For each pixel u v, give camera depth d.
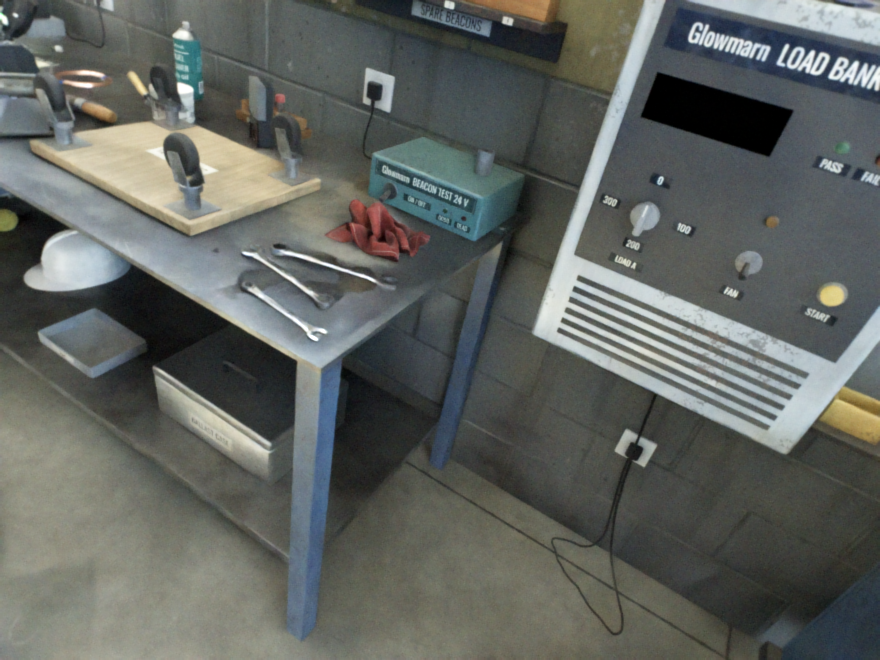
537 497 1.706
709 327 0.930
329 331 0.817
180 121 1.320
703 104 0.793
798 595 1.386
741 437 1.283
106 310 1.825
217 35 1.570
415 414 1.697
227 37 1.554
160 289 1.968
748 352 0.912
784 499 1.294
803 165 0.765
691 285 0.911
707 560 1.480
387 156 1.174
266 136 1.333
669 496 1.454
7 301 1.773
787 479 1.269
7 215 2.049
